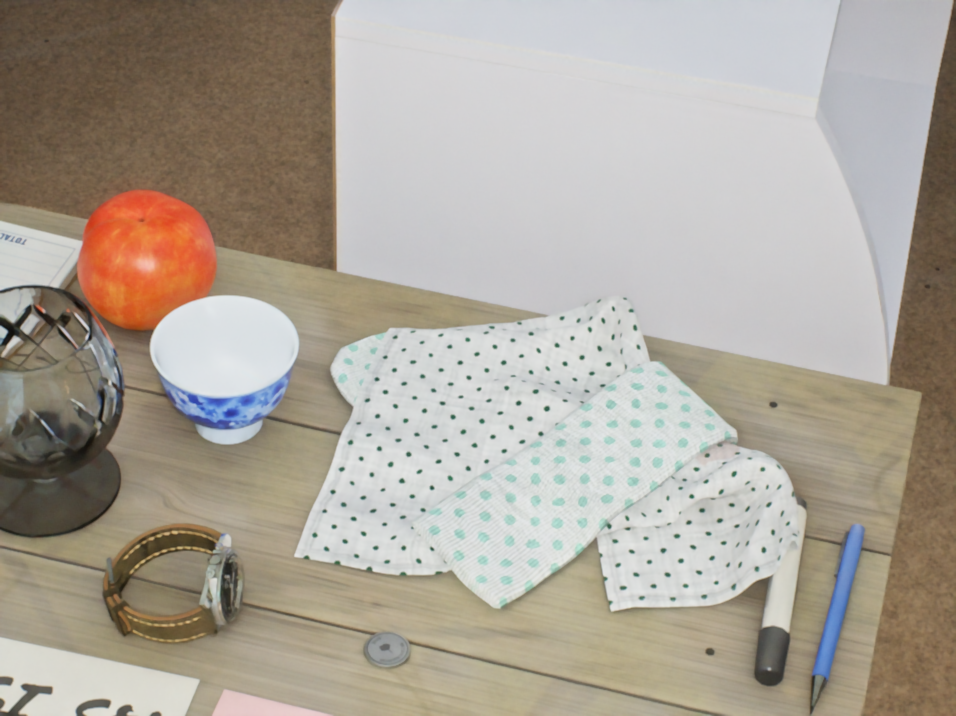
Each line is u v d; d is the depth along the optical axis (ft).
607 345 4.476
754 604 4.050
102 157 9.199
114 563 3.977
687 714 3.860
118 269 4.362
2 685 3.850
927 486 7.979
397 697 3.864
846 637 4.001
